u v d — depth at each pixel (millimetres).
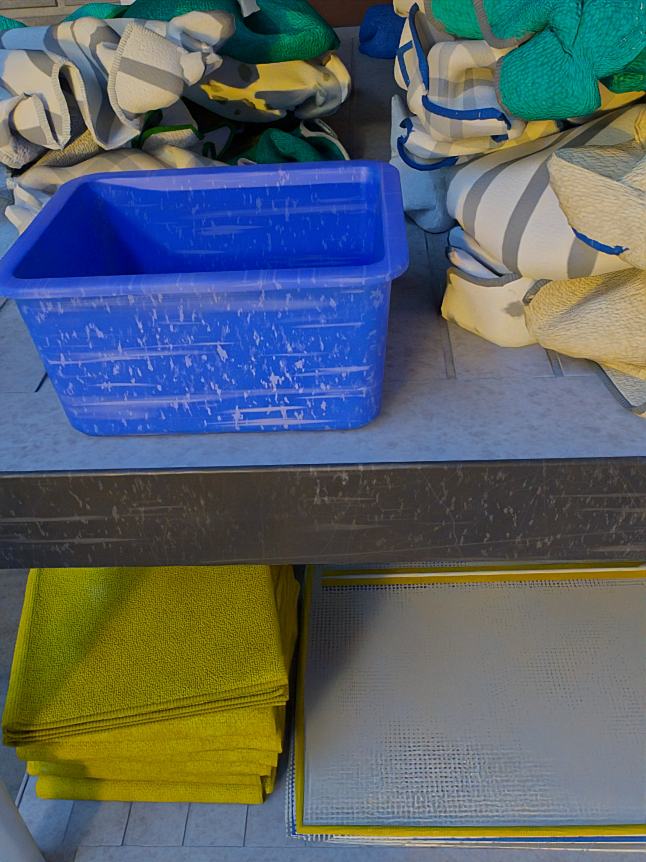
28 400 385
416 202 497
